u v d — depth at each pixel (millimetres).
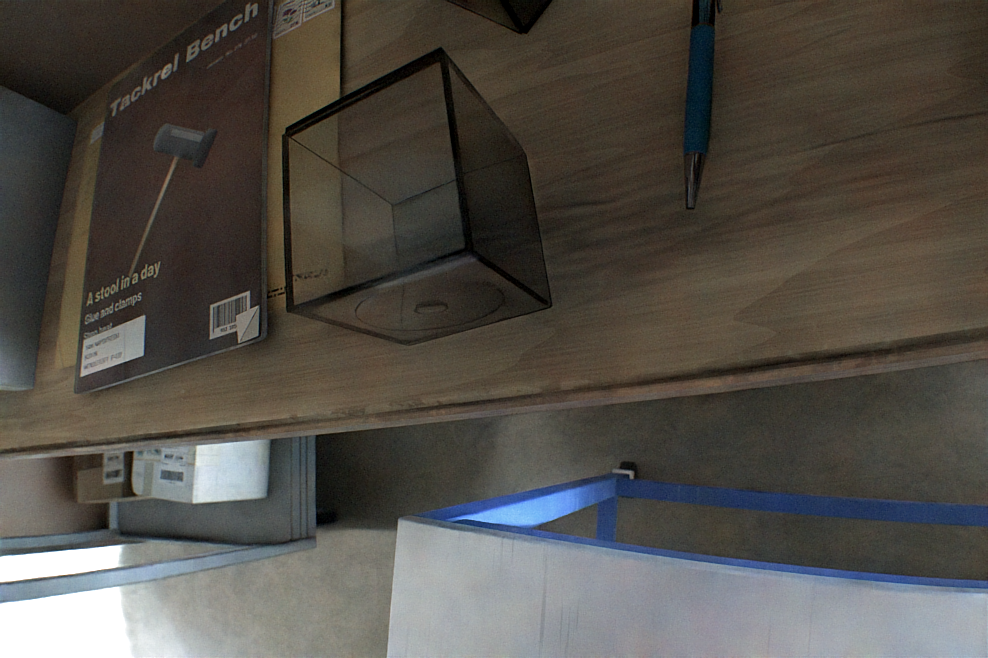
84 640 1782
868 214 185
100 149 415
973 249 168
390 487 1312
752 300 198
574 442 1136
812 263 191
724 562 320
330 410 274
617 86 236
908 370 898
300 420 285
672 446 1052
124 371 341
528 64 258
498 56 266
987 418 830
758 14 213
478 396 241
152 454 1146
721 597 293
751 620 284
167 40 420
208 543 1264
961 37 177
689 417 1047
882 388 912
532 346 233
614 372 216
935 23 182
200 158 342
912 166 180
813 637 269
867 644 257
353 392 270
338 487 1379
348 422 266
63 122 455
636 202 223
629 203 225
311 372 284
